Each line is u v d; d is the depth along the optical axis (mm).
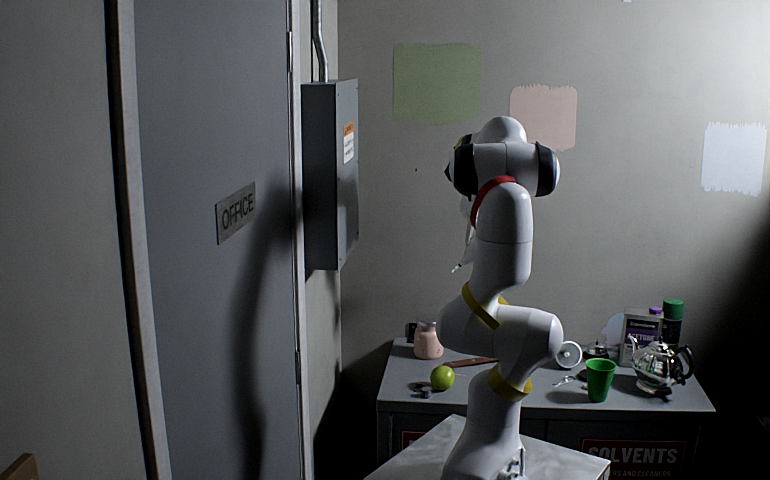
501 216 1358
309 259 1826
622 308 2287
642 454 1915
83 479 772
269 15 1457
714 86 2070
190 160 1079
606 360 1953
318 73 1940
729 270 2207
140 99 899
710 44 2040
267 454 1561
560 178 2208
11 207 635
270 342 1567
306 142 1749
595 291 2285
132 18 832
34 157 669
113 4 788
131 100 840
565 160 2191
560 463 1576
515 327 1398
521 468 1506
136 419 911
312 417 2018
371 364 2452
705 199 2161
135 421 908
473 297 1413
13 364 643
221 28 1181
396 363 2201
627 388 2008
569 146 2178
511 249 1367
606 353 2208
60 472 723
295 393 1814
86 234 777
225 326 1267
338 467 2472
